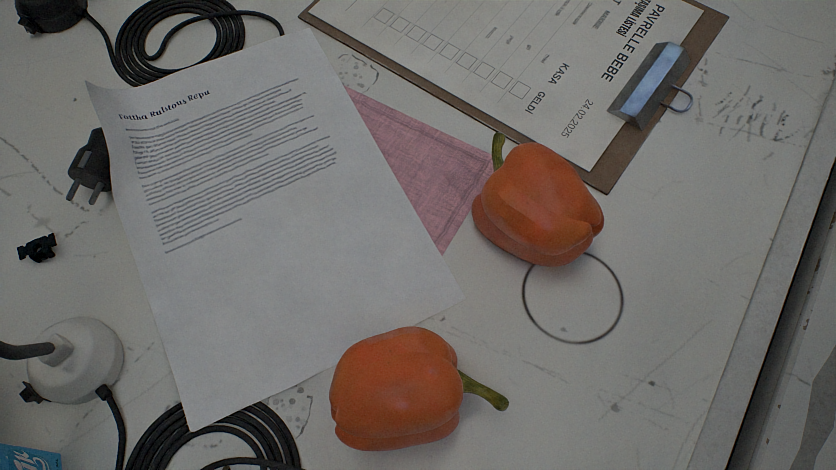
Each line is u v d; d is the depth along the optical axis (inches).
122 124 19.66
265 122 20.50
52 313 17.86
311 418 16.45
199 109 20.69
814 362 16.34
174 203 19.27
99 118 18.90
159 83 20.85
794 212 18.49
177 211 19.15
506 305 17.68
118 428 16.25
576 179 16.16
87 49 22.08
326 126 20.35
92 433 16.40
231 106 20.79
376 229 18.70
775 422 15.72
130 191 19.24
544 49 21.42
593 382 16.70
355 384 14.07
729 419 15.99
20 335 17.59
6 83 21.49
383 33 21.88
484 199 16.84
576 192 15.94
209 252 18.50
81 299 18.02
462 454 15.98
